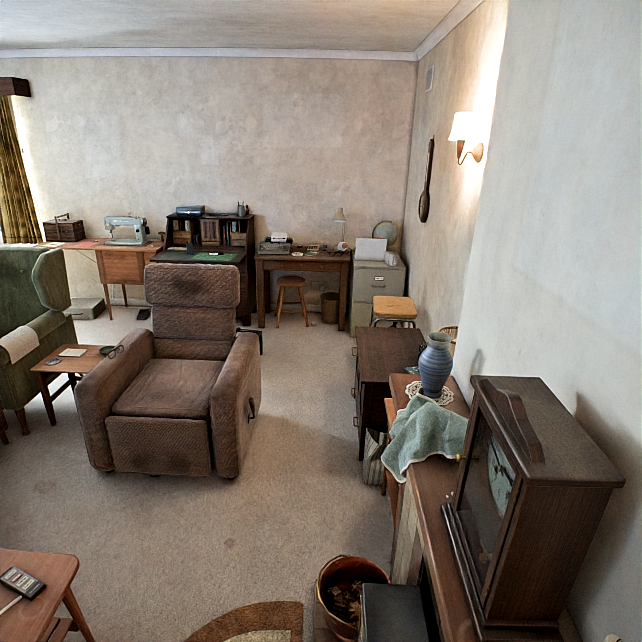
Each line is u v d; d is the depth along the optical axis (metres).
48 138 4.090
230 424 2.159
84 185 4.261
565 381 0.752
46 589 1.318
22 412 2.608
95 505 2.172
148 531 2.040
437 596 0.744
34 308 2.950
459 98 2.477
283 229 4.379
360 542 2.020
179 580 1.814
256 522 2.112
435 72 3.097
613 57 0.636
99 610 1.679
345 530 2.082
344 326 4.243
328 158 4.093
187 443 2.184
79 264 4.595
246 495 2.272
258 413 2.958
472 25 2.259
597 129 0.676
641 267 0.572
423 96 3.505
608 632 0.599
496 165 1.108
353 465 2.506
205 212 4.334
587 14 0.704
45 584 1.318
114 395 2.282
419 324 3.396
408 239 4.004
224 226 4.213
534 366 0.869
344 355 3.786
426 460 1.041
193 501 2.222
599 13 0.671
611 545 0.606
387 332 2.901
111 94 3.922
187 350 2.733
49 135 4.079
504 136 1.059
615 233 0.628
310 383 3.339
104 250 4.042
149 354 2.723
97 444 2.235
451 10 2.459
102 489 2.274
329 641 1.562
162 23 2.919
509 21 1.036
